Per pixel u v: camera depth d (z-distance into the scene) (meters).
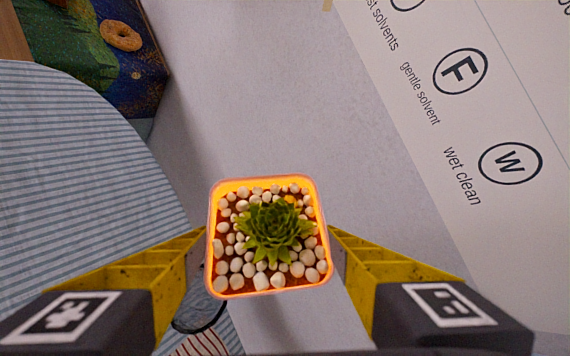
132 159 0.458
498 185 0.231
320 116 0.359
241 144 0.527
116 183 0.425
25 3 0.485
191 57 0.579
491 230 0.245
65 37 0.511
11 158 0.348
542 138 0.203
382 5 0.261
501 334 0.060
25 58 0.451
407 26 0.250
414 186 0.289
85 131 0.423
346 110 0.326
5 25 0.449
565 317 0.223
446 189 0.264
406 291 0.075
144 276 0.089
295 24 0.347
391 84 0.275
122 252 0.394
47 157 0.376
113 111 0.469
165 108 0.782
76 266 0.351
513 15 0.196
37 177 0.359
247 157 0.524
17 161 0.351
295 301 0.541
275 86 0.408
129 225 0.415
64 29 0.516
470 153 0.240
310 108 0.368
